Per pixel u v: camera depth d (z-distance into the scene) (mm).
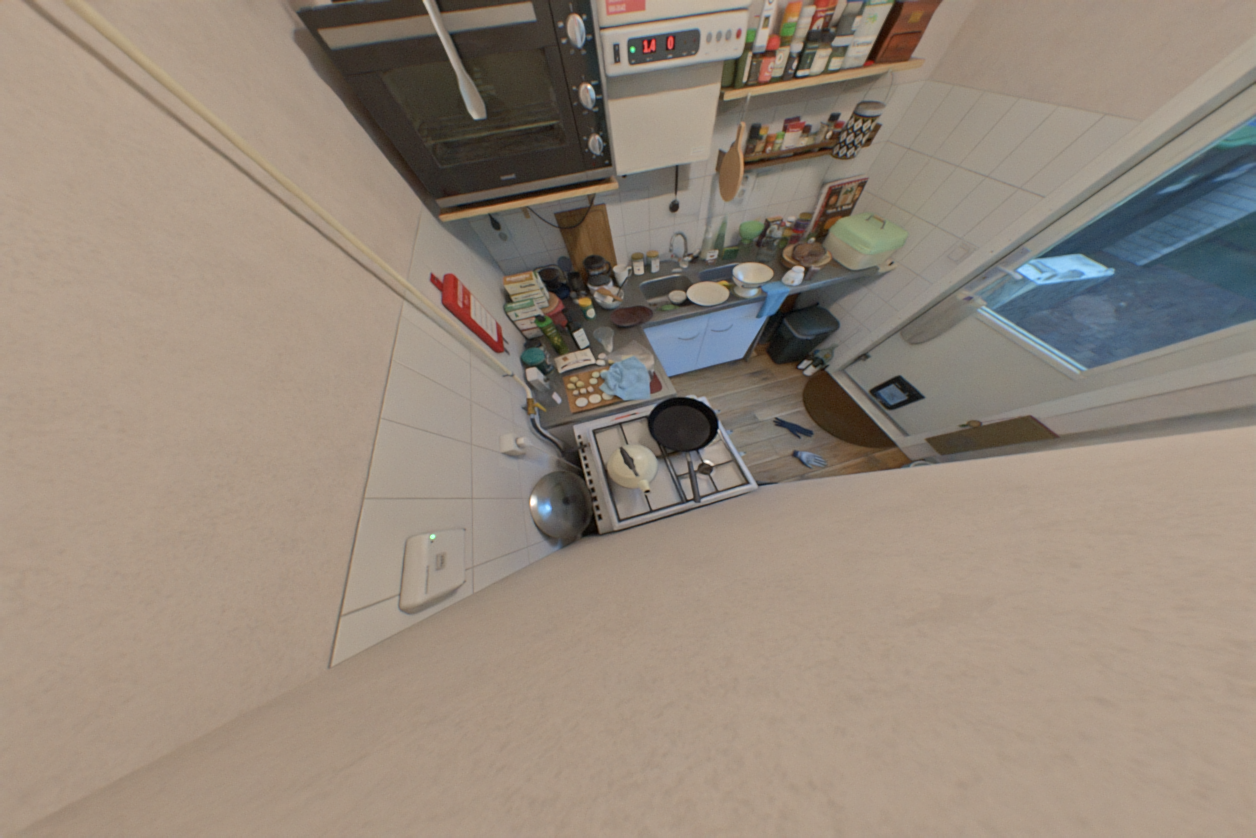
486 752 87
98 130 220
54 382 165
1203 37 629
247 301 275
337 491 291
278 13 472
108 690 149
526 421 900
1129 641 63
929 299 1304
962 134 1023
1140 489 135
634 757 70
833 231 1379
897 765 53
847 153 1058
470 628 234
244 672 193
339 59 496
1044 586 88
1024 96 873
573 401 1054
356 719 133
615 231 1291
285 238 337
